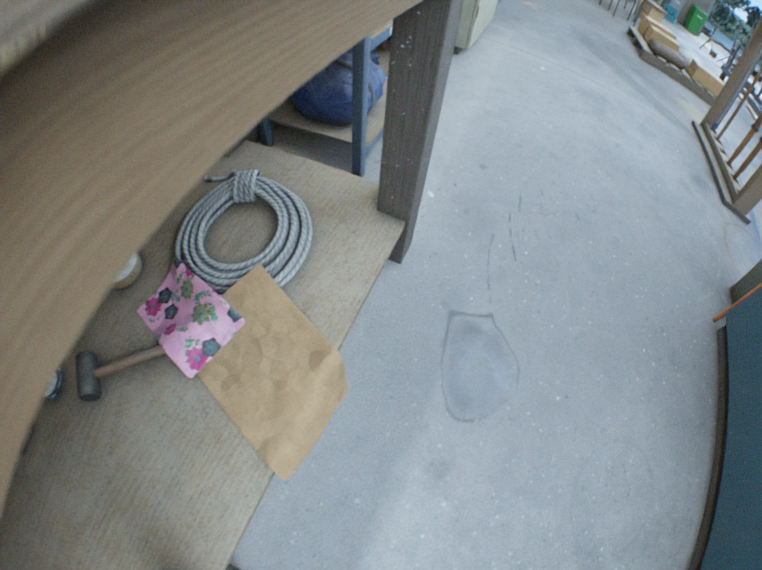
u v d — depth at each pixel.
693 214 1.305
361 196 0.891
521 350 0.922
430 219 1.121
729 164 1.486
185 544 0.478
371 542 0.671
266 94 0.185
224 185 0.830
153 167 0.133
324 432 0.790
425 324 0.943
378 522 0.695
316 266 0.782
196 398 0.619
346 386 0.740
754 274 0.938
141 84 0.105
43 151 0.077
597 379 0.889
